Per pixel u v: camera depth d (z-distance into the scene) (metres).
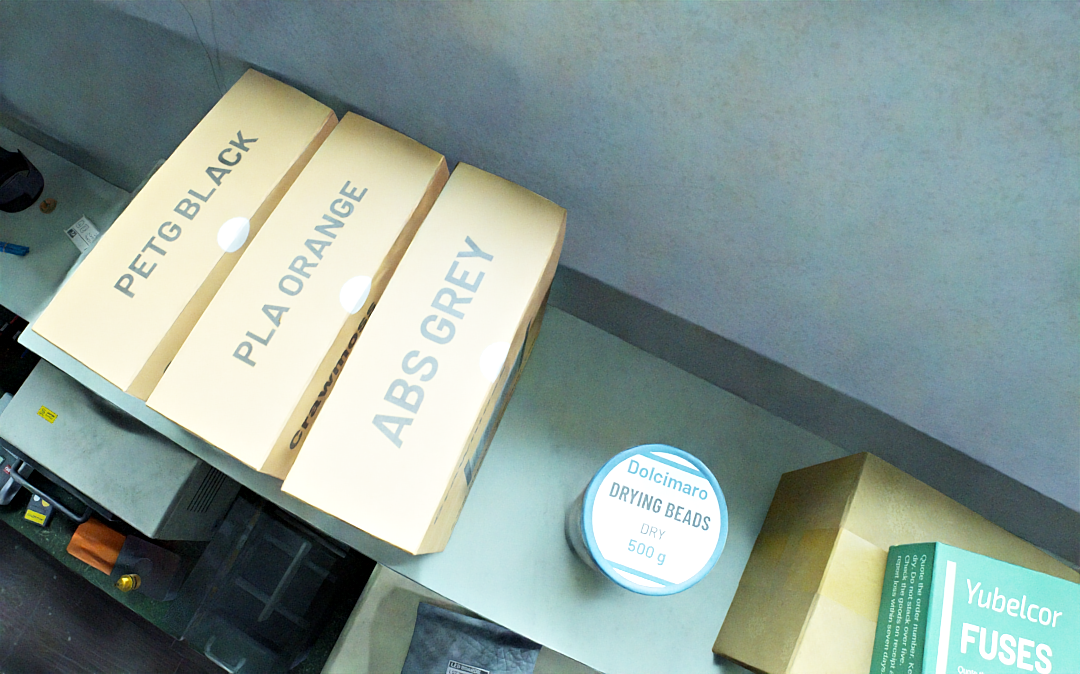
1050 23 0.194
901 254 0.340
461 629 0.752
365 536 0.460
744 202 0.370
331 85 0.457
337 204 0.324
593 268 0.535
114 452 0.997
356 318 0.317
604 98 0.346
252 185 0.323
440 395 0.294
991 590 0.316
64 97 0.764
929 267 0.337
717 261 0.440
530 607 0.455
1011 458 0.477
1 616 1.722
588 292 0.581
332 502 0.270
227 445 0.273
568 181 0.437
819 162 0.312
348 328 0.311
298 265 0.309
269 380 0.287
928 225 0.310
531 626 0.450
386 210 0.325
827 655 0.342
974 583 0.317
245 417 0.279
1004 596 0.315
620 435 0.511
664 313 0.548
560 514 0.483
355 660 0.734
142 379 0.287
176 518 1.015
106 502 0.966
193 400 0.279
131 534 1.138
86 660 1.716
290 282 0.305
